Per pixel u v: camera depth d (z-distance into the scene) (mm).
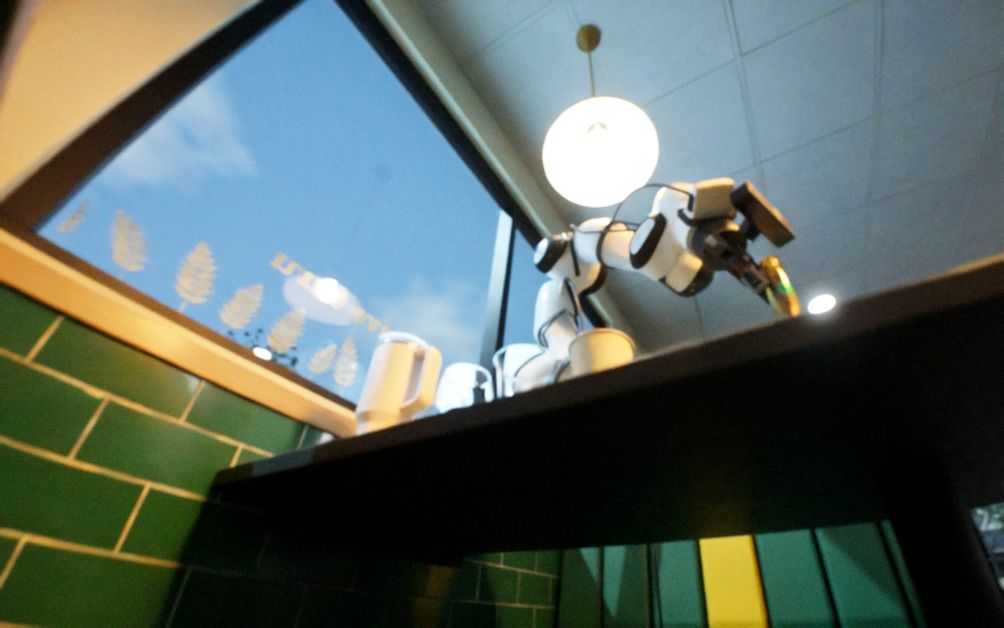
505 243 1954
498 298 1753
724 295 3132
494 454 437
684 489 532
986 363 267
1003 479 501
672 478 493
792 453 416
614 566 1337
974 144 2027
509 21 1712
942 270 2809
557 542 911
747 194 532
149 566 526
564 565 1428
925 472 424
